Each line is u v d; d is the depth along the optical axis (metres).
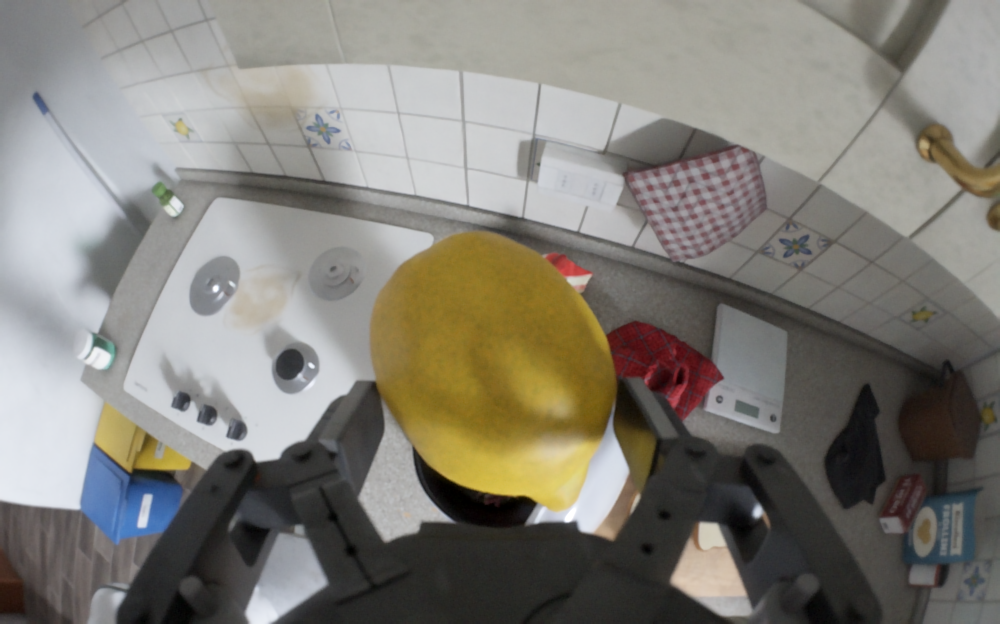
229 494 0.072
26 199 0.584
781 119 0.111
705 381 0.612
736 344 0.642
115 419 1.067
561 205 0.639
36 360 0.748
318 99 0.526
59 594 1.012
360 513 0.065
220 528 0.065
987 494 0.332
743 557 0.074
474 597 0.055
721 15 0.086
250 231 0.742
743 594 0.490
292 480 0.079
